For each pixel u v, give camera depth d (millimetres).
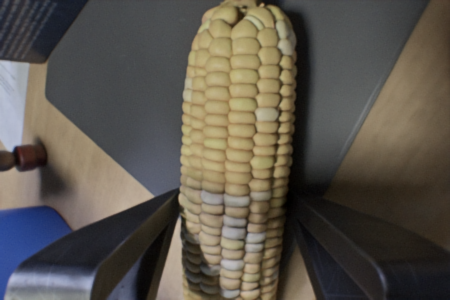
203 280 126
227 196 115
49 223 283
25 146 294
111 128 231
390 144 119
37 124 312
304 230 122
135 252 93
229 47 107
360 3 118
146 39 195
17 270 72
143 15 193
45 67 286
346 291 103
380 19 115
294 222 131
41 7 217
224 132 111
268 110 109
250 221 118
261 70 107
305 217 116
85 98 247
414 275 67
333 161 132
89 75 240
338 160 131
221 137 112
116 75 219
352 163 129
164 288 218
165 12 182
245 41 105
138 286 108
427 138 111
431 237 115
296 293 153
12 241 249
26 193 353
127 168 225
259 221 118
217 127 111
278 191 121
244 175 112
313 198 119
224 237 121
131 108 213
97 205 260
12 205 387
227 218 117
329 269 109
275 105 111
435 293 66
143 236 99
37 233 266
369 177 125
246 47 105
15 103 339
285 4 136
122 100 218
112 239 87
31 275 71
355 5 119
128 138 220
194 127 117
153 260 115
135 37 201
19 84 326
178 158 191
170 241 130
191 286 132
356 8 119
